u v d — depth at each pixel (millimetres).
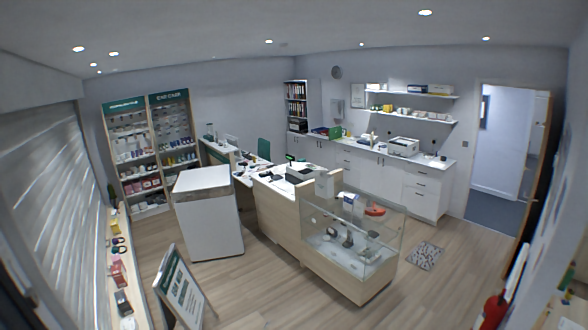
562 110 2019
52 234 1260
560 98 2009
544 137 1685
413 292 2327
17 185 979
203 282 2699
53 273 1068
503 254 2540
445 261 2662
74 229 1719
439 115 3163
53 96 1504
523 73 2293
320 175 2594
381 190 3970
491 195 3891
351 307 2271
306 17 1429
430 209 3305
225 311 2307
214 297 2486
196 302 1945
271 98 5502
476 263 2518
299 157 5719
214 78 4657
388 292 2386
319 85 5165
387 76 3901
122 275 1994
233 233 3020
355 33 2210
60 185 1714
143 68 3689
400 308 2167
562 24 965
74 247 1570
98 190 3391
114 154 3834
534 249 1327
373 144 4149
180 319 1595
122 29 1061
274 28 1751
